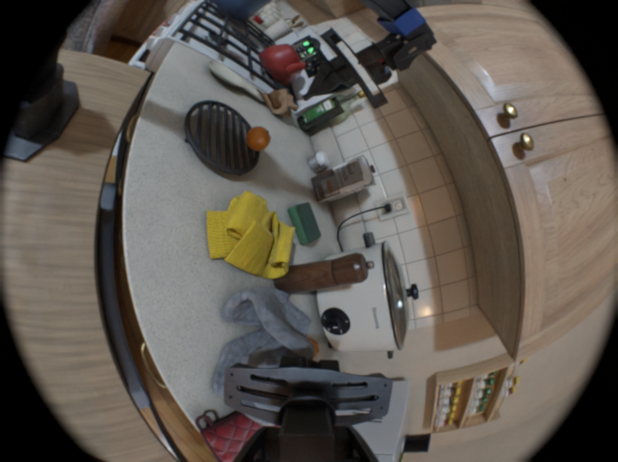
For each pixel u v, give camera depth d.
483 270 0.354
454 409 0.344
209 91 0.278
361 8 0.491
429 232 0.511
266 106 0.471
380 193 0.591
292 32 0.664
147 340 0.118
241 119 0.330
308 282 0.284
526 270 0.150
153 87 0.161
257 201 0.277
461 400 0.367
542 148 0.109
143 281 0.138
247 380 0.113
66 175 0.086
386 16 0.094
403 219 0.555
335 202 0.663
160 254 0.166
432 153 0.487
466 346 0.418
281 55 0.437
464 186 0.381
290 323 0.279
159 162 0.181
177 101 0.209
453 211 0.465
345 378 0.116
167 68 0.180
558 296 0.090
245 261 0.251
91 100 0.096
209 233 0.230
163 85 0.179
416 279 0.534
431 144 0.484
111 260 0.467
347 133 0.638
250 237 0.244
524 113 0.117
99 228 0.425
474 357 0.389
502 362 0.281
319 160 0.587
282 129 0.517
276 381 0.125
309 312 0.384
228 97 0.329
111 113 0.152
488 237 0.299
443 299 0.482
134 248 0.138
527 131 0.124
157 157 0.179
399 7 0.077
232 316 0.217
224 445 0.096
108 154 0.162
